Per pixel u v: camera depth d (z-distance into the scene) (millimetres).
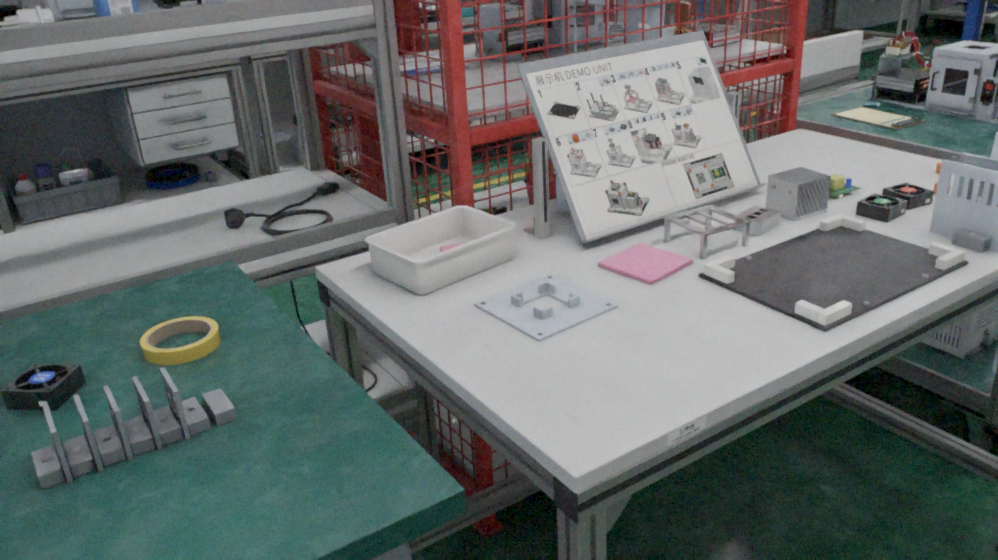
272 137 3708
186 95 3411
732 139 1599
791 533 1898
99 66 1304
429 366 1108
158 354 1019
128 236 1693
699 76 1594
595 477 885
